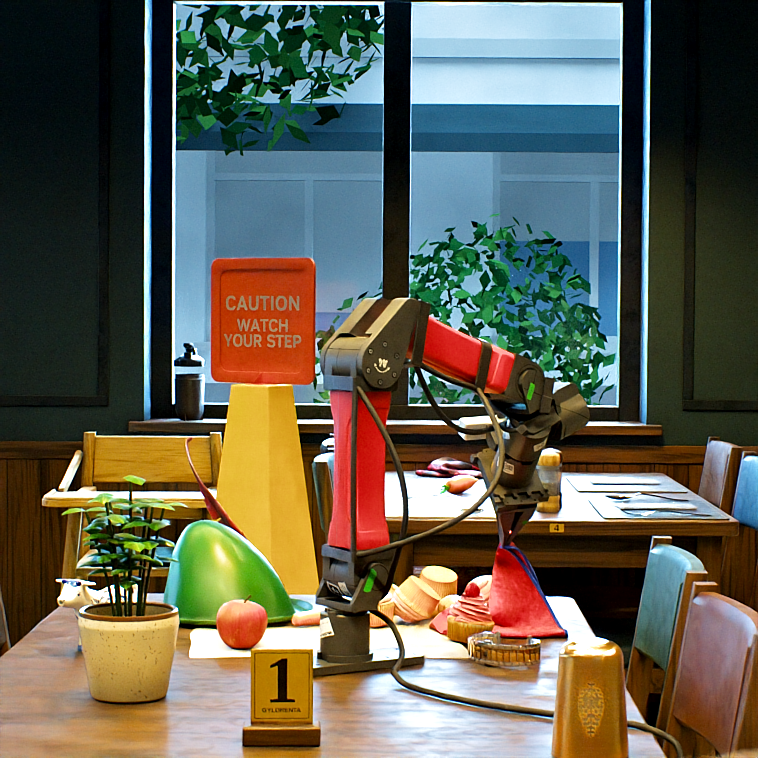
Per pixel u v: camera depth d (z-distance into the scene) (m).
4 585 5.138
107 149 5.085
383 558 2.264
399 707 2.051
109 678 2.054
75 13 5.078
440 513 3.958
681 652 2.266
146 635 2.048
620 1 5.208
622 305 5.240
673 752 2.247
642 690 2.708
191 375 5.139
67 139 5.092
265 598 2.586
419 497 4.244
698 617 2.218
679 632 2.349
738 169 5.072
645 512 4.001
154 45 5.228
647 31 5.123
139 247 5.100
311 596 2.839
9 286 5.109
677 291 5.087
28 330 5.113
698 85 5.065
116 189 5.095
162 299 5.255
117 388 5.116
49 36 5.081
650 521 3.886
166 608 2.131
